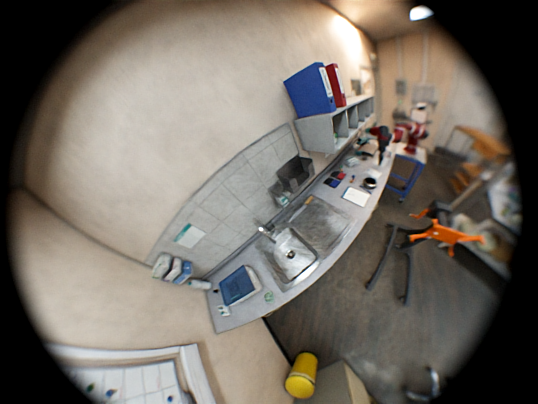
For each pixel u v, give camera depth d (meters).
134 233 0.367
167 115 0.241
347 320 0.564
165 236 0.497
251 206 0.728
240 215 0.720
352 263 0.953
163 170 0.354
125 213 0.299
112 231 0.262
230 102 0.339
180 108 0.254
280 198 0.724
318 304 0.868
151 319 0.230
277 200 0.784
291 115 0.504
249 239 0.896
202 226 0.611
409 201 0.744
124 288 0.220
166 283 0.532
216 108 0.330
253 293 0.574
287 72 0.314
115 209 0.252
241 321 0.496
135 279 0.328
